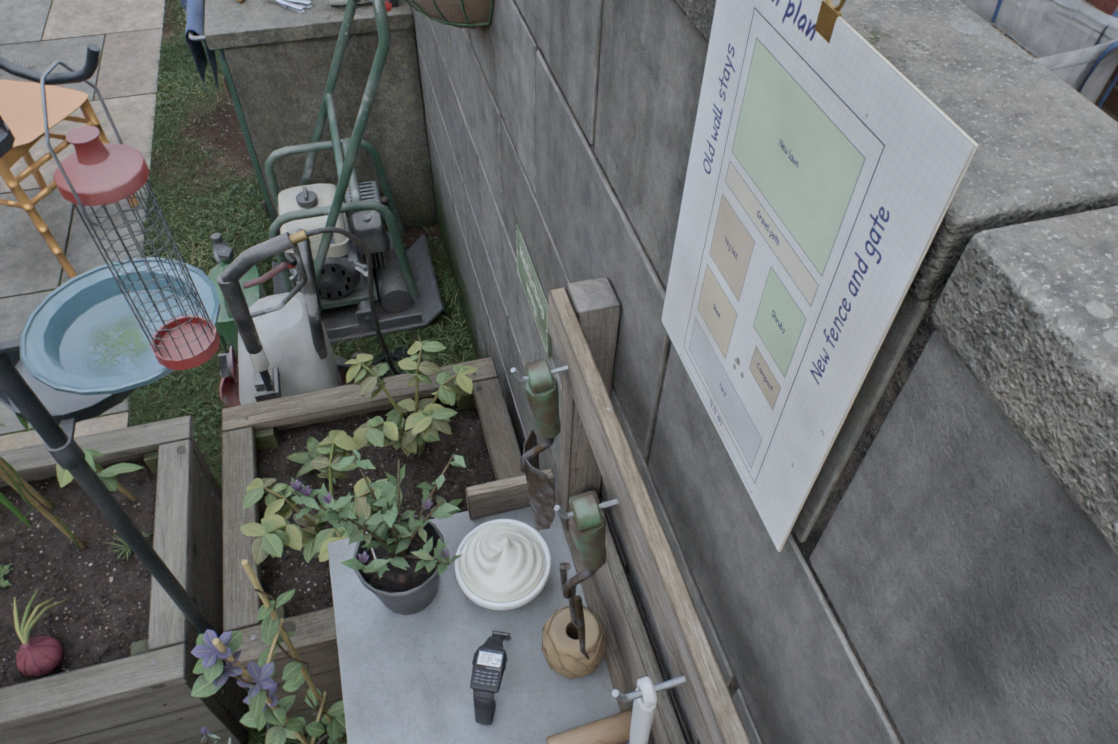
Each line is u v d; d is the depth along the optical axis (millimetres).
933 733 399
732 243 481
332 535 1338
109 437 1613
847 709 484
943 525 359
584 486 1013
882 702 448
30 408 885
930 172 302
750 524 576
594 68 726
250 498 1386
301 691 1520
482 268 1821
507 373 1749
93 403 987
